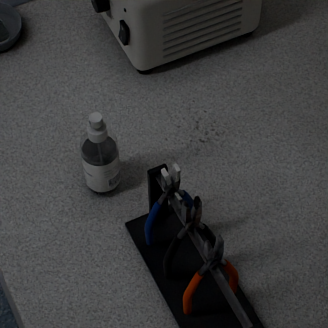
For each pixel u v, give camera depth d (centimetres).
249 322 86.7
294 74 119.9
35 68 121.0
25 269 102.3
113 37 124.3
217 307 98.3
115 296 100.1
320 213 106.5
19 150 112.6
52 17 126.8
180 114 115.9
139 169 110.6
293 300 99.6
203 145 112.8
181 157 111.7
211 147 112.6
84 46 123.3
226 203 107.5
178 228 104.5
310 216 106.3
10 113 116.2
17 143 113.3
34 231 105.3
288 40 123.7
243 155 111.8
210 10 114.8
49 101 117.4
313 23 125.6
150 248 102.9
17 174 110.3
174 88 118.6
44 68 120.9
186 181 109.5
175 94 118.0
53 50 122.9
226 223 105.8
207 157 111.7
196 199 89.2
